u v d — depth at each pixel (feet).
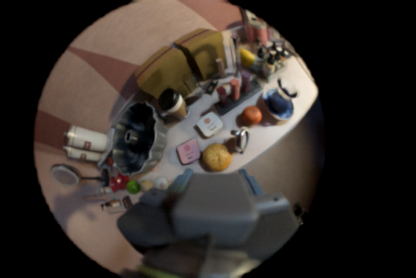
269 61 0.461
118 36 0.499
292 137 2.006
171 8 0.376
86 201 1.303
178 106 0.810
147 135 1.120
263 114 0.677
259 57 0.535
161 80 0.793
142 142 1.067
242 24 0.570
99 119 1.279
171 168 1.025
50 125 0.642
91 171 1.832
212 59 0.775
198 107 1.012
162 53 0.717
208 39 0.551
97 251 0.629
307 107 0.386
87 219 1.050
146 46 0.755
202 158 0.891
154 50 0.839
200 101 1.014
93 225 1.071
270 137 0.622
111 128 1.453
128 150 1.311
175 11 0.426
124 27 0.434
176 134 1.077
